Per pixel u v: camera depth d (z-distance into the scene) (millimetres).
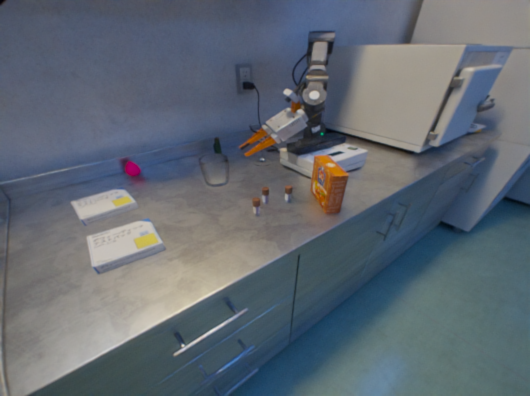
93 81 699
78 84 683
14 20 550
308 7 975
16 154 681
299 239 539
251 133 1067
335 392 928
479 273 1423
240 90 987
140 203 661
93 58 673
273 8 895
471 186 1386
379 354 1045
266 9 882
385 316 1196
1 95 605
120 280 441
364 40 1256
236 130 1086
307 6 970
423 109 850
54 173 708
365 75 946
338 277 890
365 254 943
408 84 850
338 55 990
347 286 1048
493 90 1242
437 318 1185
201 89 897
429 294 1302
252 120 1108
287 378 968
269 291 596
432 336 1111
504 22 1110
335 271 829
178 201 670
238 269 466
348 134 1179
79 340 349
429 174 822
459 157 950
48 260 482
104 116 760
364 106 1007
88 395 391
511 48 930
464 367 1002
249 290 532
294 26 983
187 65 825
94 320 375
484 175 1434
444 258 1526
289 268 594
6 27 548
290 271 607
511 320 1175
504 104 1235
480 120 1335
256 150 697
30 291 420
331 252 708
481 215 1547
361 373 984
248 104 1051
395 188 731
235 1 808
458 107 799
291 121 660
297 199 679
